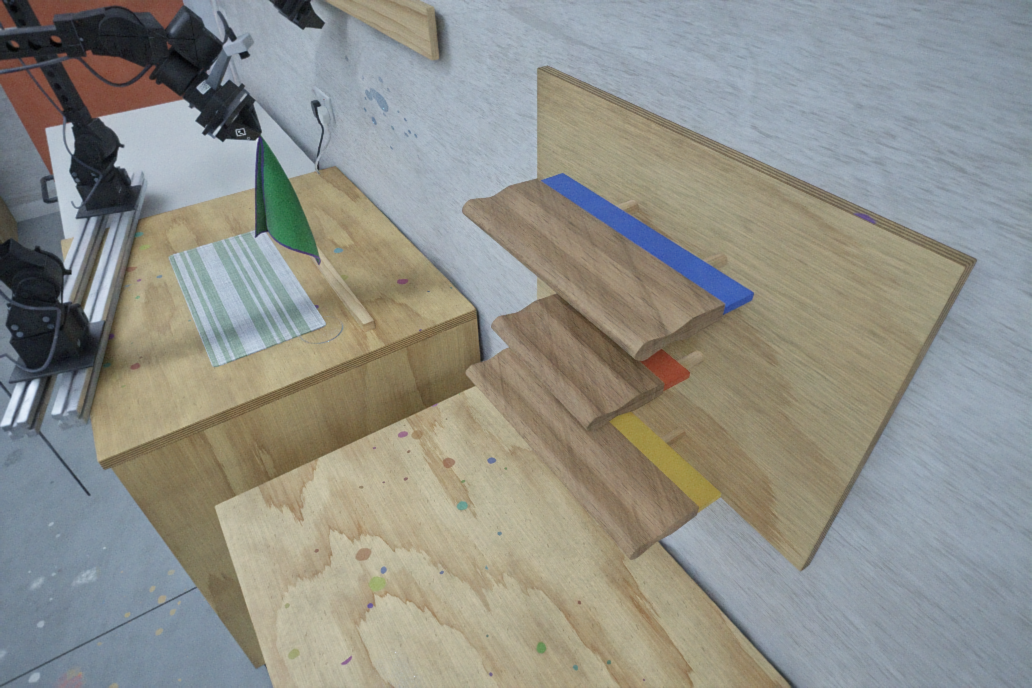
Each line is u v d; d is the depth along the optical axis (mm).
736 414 739
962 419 524
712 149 620
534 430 818
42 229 3509
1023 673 564
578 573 988
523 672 878
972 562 566
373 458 1171
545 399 860
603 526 718
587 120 770
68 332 1145
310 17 1330
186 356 1235
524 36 846
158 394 1156
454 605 954
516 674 876
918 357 521
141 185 1742
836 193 544
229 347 1246
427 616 942
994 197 442
